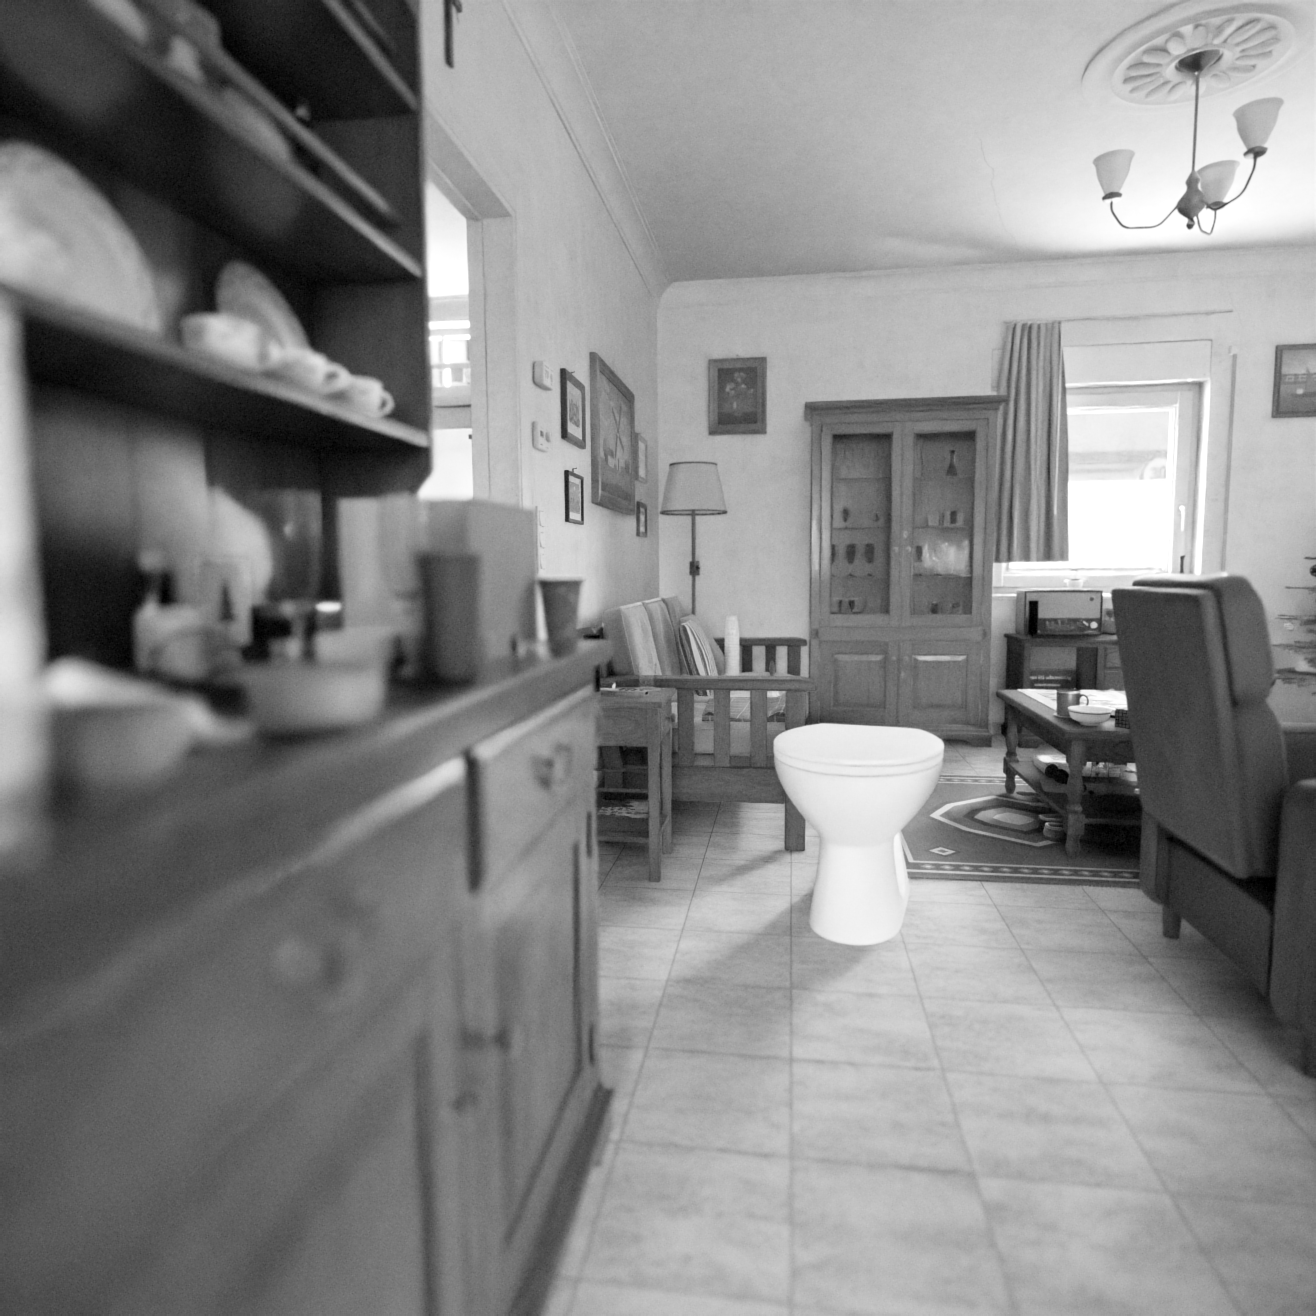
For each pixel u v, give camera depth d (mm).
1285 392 4857
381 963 680
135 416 1061
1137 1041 1853
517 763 1016
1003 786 3978
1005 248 4696
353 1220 671
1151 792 2169
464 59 2196
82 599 984
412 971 773
